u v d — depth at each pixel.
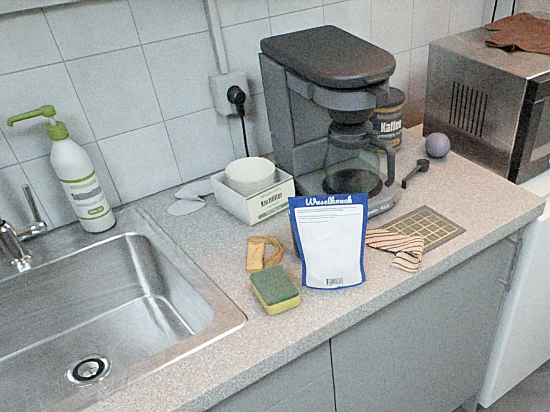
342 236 0.896
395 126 1.300
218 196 1.144
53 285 1.048
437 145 1.287
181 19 1.029
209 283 0.978
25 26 0.879
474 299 1.338
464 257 1.098
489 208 1.172
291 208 0.859
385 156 1.335
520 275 1.400
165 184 1.204
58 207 1.079
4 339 1.041
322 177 1.185
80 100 0.994
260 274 0.954
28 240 1.072
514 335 1.605
